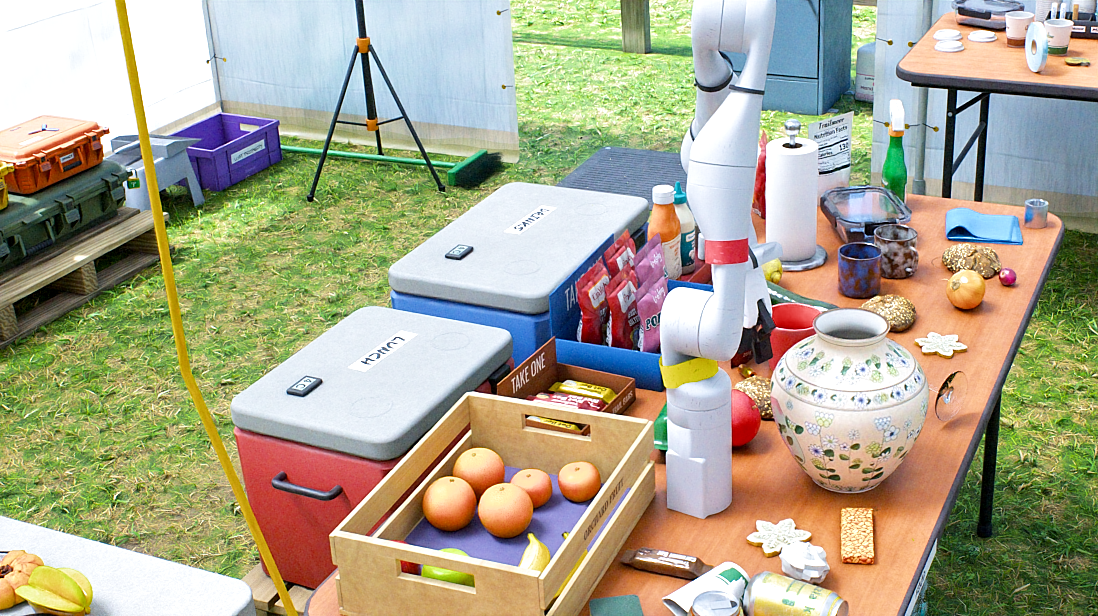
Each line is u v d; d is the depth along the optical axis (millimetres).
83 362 4272
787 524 2055
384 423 2524
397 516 2030
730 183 1948
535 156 5788
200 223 5256
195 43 6050
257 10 5990
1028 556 3228
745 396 2251
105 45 5582
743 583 1880
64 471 3711
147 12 5768
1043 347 4136
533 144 5896
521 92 6593
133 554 2065
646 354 2425
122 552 2071
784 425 2097
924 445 2256
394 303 3077
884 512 2092
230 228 5201
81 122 4802
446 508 2034
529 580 1778
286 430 2561
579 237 3180
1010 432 3716
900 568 1968
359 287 4690
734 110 1942
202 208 5354
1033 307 2714
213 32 6125
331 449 2535
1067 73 4024
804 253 2886
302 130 6124
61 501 3582
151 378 4163
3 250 4432
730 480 2112
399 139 5937
